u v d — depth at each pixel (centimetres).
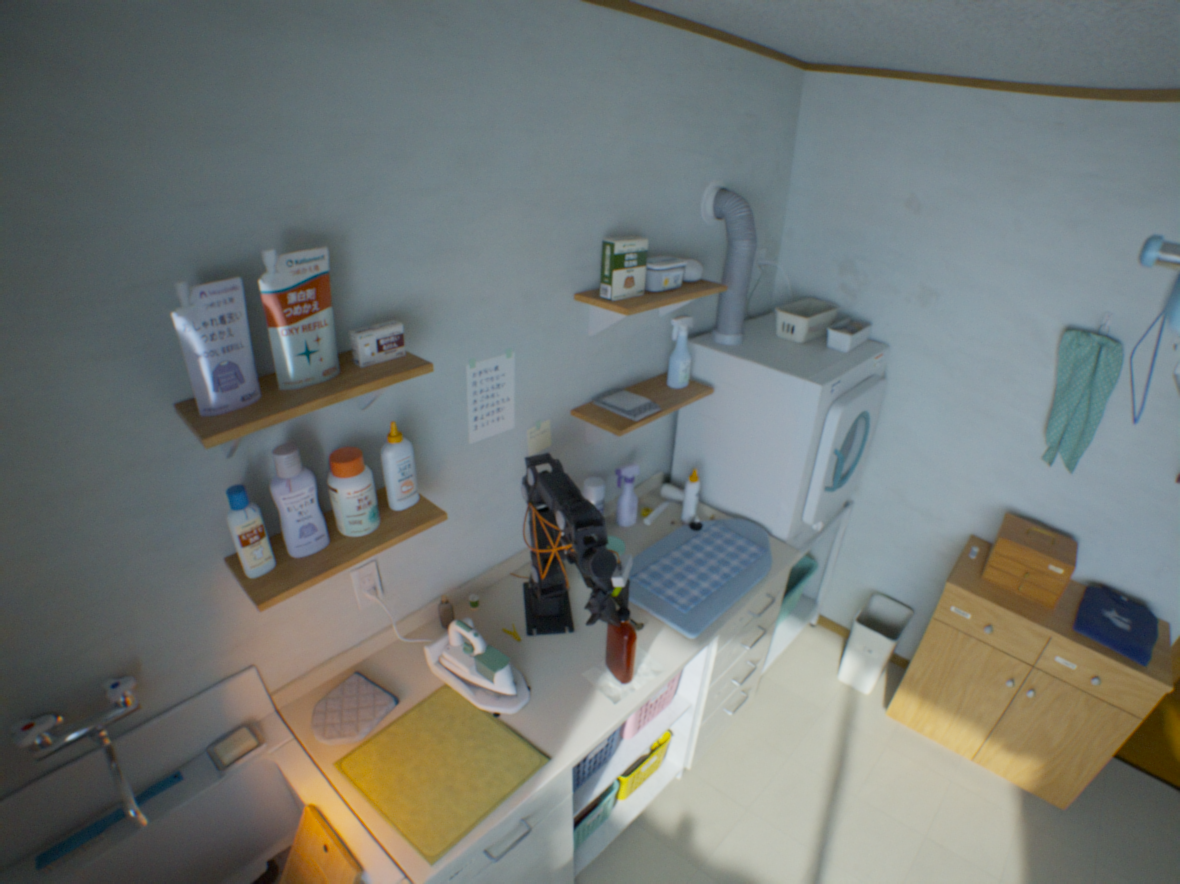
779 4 120.3
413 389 133.9
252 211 91.1
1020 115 166.0
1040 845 194.4
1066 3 91.4
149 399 89.2
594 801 193.3
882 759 229.2
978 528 228.0
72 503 84.9
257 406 93.5
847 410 194.0
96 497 87.4
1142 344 167.9
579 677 152.1
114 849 99.4
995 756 213.1
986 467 217.8
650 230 174.9
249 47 80.3
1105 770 222.2
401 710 137.2
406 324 125.8
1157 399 170.2
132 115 73.5
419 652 153.5
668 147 165.9
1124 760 226.3
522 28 114.7
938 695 221.7
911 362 222.8
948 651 212.7
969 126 176.8
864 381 211.0
